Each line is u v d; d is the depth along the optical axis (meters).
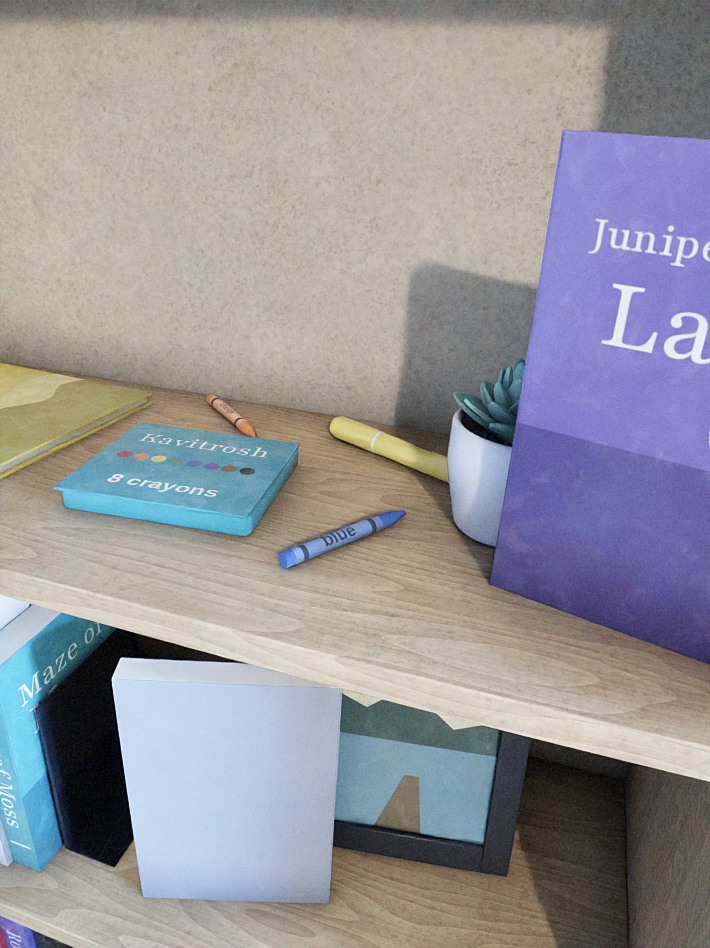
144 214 0.556
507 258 0.488
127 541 0.382
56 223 0.583
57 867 0.527
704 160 0.249
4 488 0.428
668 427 0.289
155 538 0.386
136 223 0.561
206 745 0.443
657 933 0.435
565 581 0.339
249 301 0.559
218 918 0.501
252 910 0.508
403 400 0.554
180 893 0.509
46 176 0.568
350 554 0.383
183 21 0.487
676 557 0.306
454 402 0.542
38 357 0.645
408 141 0.476
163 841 0.483
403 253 0.508
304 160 0.502
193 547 0.380
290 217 0.522
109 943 0.478
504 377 0.385
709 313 0.266
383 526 0.405
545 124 0.447
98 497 0.400
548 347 0.305
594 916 0.517
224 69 0.493
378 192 0.496
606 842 0.576
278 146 0.504
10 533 0.381
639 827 0.543
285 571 0.365
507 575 0.356
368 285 0.525
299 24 0.466
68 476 0.412
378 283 0.522
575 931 0.505
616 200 0.270
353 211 0.507
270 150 0.506
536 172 0.460
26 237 0.597
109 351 0.618
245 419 0.556
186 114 0.514
